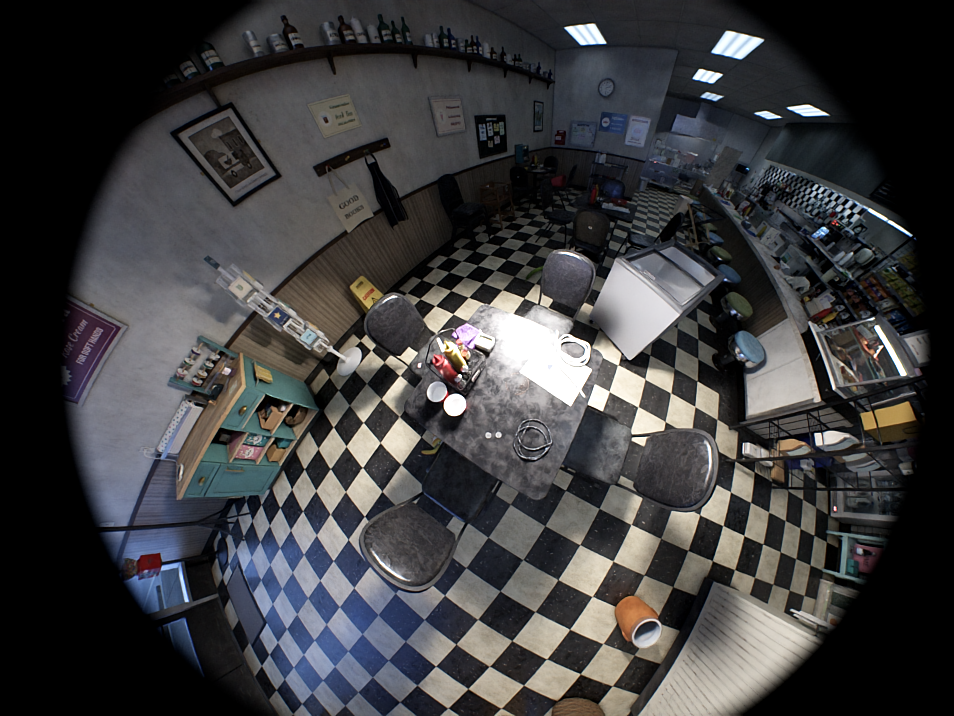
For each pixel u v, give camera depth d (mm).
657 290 978
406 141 1374
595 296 1996
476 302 2113
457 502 828
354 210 1390
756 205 2176
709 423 1173
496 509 1141
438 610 777
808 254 1257
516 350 906
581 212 1417
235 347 989
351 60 533
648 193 4032
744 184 3036
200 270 589
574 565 883
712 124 2391
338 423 1557
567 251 1022
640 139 2342
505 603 794
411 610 770
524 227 2947
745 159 2663
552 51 1559
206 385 813
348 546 1005
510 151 2627
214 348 830
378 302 970
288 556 894
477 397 813
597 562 868
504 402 790
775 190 1862
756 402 974
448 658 572
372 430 1503
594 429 935
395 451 1401
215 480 684
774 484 749
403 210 1874
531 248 2575
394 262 2174
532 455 674
